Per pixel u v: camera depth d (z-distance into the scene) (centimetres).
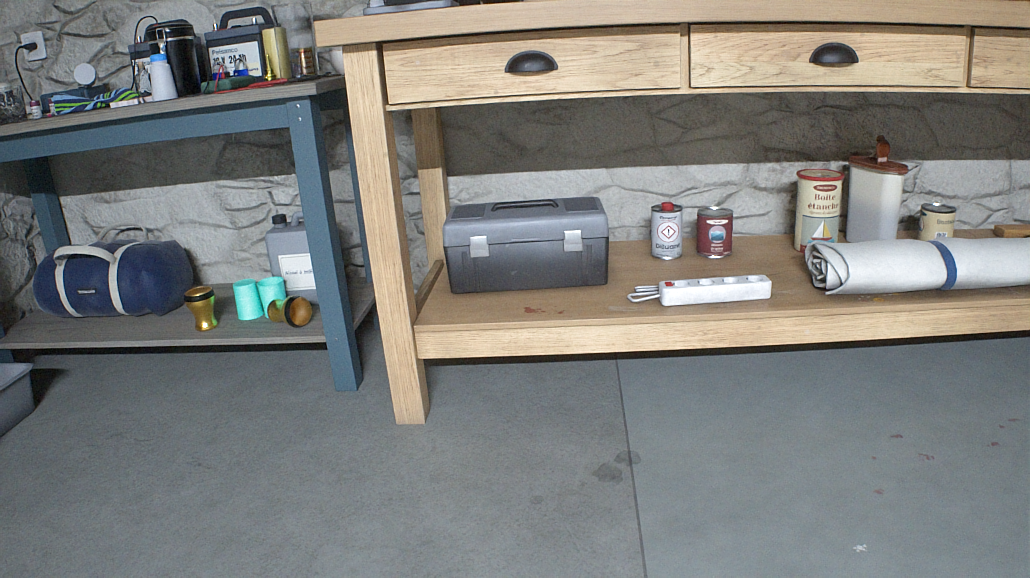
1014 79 121.1
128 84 190.1
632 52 124.0
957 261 140.7
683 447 139.2
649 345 147.0
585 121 190.1
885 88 125.0
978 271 139.9
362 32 119.2
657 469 132.7
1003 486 115.4
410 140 194.0
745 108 186.6
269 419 159.0
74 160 199.4
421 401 152.0
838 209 171.5
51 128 145.5
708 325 144.8
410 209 201.6
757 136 189.3
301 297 170.1
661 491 126.0
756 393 157.5
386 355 148.0
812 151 190.0
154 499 129.1
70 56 187.1
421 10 117.6
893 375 159.6
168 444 149.2
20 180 196.5
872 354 171.0
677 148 191.7
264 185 200.5
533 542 115.0
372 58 125.2
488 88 127.6
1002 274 140.7
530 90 127.4
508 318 147.6
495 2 124.1
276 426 155.8
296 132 147.3
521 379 172.2
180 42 148.5
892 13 113.4
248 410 163.5
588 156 193.7
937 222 168.6
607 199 198.1
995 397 145.0
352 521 122.3
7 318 189.8
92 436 153.0
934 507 112.9
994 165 188.1
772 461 131.8
